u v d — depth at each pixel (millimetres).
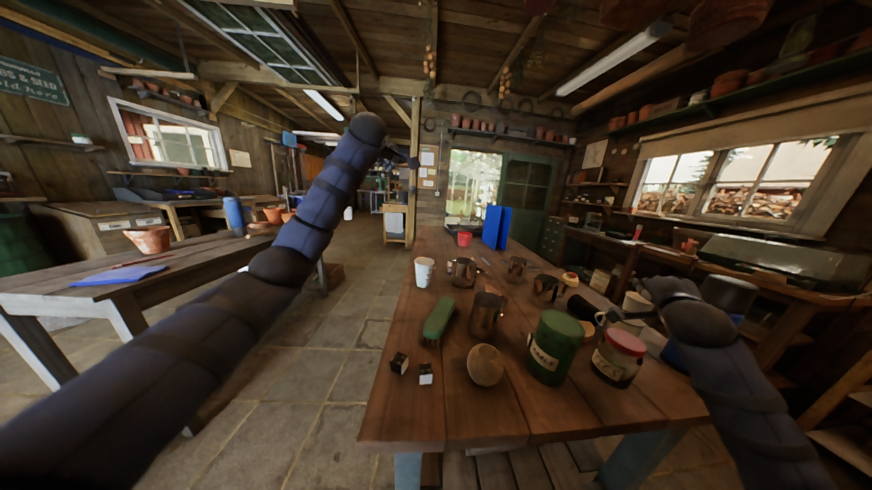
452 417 306
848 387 744
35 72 1354
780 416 186
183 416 139
